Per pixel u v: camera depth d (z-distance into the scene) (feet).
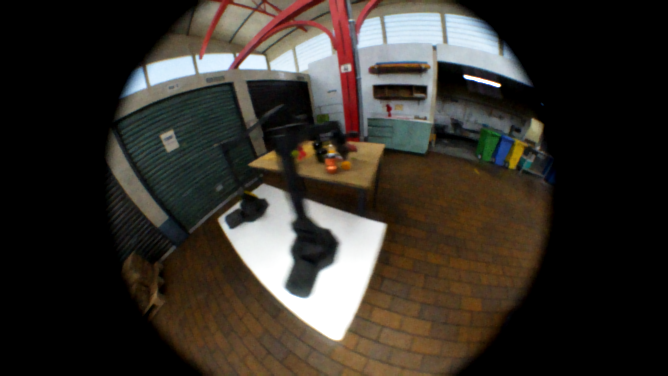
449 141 11.069
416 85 5.959
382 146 3.152
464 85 8.145
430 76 5.393
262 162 3.447
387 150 9.424
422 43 4.073
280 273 1.240
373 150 2.958
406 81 6.589
